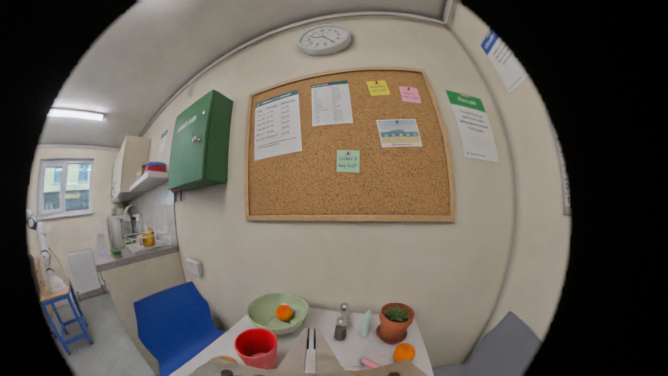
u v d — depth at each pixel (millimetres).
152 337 379
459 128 321
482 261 328
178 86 818
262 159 603
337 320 398
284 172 574
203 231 792
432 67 300
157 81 640
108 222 594
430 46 260
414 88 356
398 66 363
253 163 619
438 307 408
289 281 622
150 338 367
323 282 570
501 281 273
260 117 589
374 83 410
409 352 248
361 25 356
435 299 414
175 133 637
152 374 460
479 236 335
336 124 487
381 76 394
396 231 463
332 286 559
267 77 570
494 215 297
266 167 599
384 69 377
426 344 420
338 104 473
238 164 661
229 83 657
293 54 509
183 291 605
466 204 353
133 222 1352
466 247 361
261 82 584
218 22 354
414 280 447
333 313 542
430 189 398
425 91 341
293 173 562
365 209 486
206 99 530
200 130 547
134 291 567
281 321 495
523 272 160
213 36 454
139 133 1252
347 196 503
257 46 571
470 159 324
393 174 441
